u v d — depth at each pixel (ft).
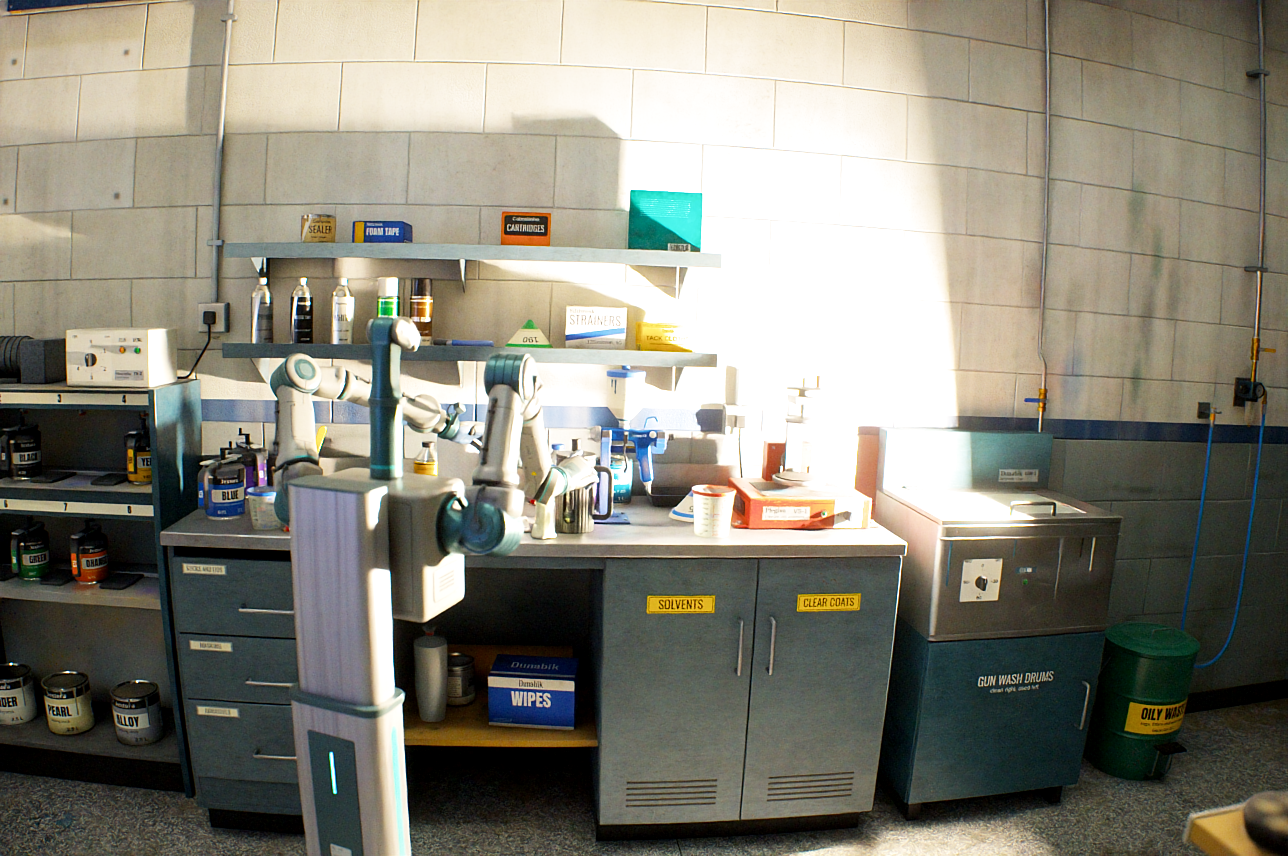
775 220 9.004
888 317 9.271
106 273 8.291
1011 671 8.070
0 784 7.548
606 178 8.753
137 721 7.950
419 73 8.394
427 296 8.328
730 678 7.574
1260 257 9.473
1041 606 8.008
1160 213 9.470
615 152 8.725
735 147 8.848
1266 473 10.138
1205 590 10.254
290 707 7.183
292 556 4.970
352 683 4.954
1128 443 9.816
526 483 6.403
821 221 9.052
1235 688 10.536
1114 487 9.871
